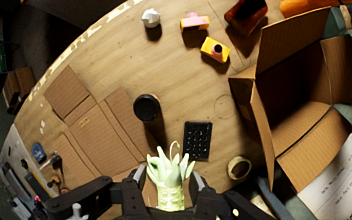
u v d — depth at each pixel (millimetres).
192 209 509
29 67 1174
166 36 380
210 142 433
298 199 272
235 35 380
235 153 457
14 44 1005
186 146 433
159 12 365
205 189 98
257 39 382
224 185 485
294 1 270
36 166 484
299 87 409
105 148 443
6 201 473
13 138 444
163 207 108
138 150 439
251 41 383
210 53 367
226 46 387
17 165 484
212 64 398
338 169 219
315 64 294
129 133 423
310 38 212
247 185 475
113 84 405
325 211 159
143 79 404
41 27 1108
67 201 50
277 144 329
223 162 462
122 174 462
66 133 428
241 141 448
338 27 238
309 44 230
